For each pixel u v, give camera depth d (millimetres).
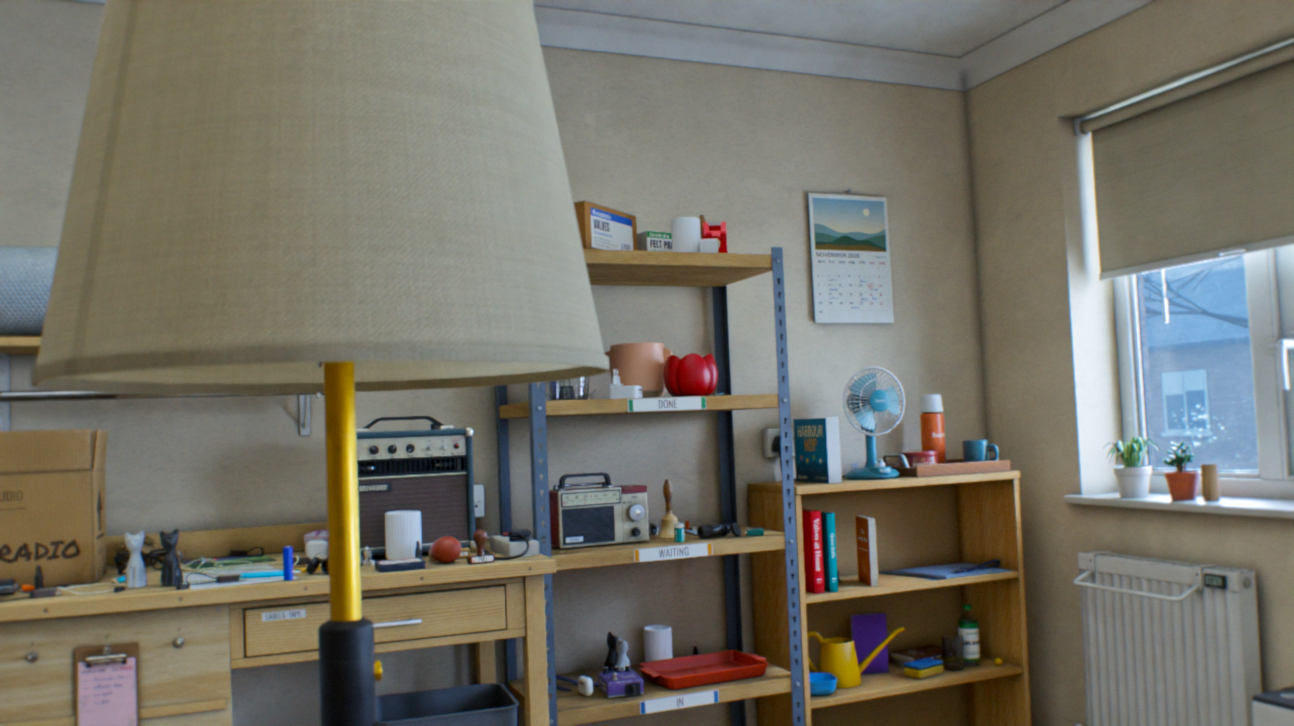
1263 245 2614
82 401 2471
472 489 2442
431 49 538
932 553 3342
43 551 2085
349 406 634
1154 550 2836
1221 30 2604
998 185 3402
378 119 513
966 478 3060
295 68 506
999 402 3419
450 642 2189
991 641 3242
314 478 2662
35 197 2460
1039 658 3260
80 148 552
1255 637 2496
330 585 628
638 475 3000
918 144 3457
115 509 2482
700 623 3043
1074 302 3122
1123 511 2937
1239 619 2489
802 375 3228
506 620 2241
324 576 2113
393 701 2449
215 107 501
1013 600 3146
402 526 2284
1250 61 2604
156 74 514
